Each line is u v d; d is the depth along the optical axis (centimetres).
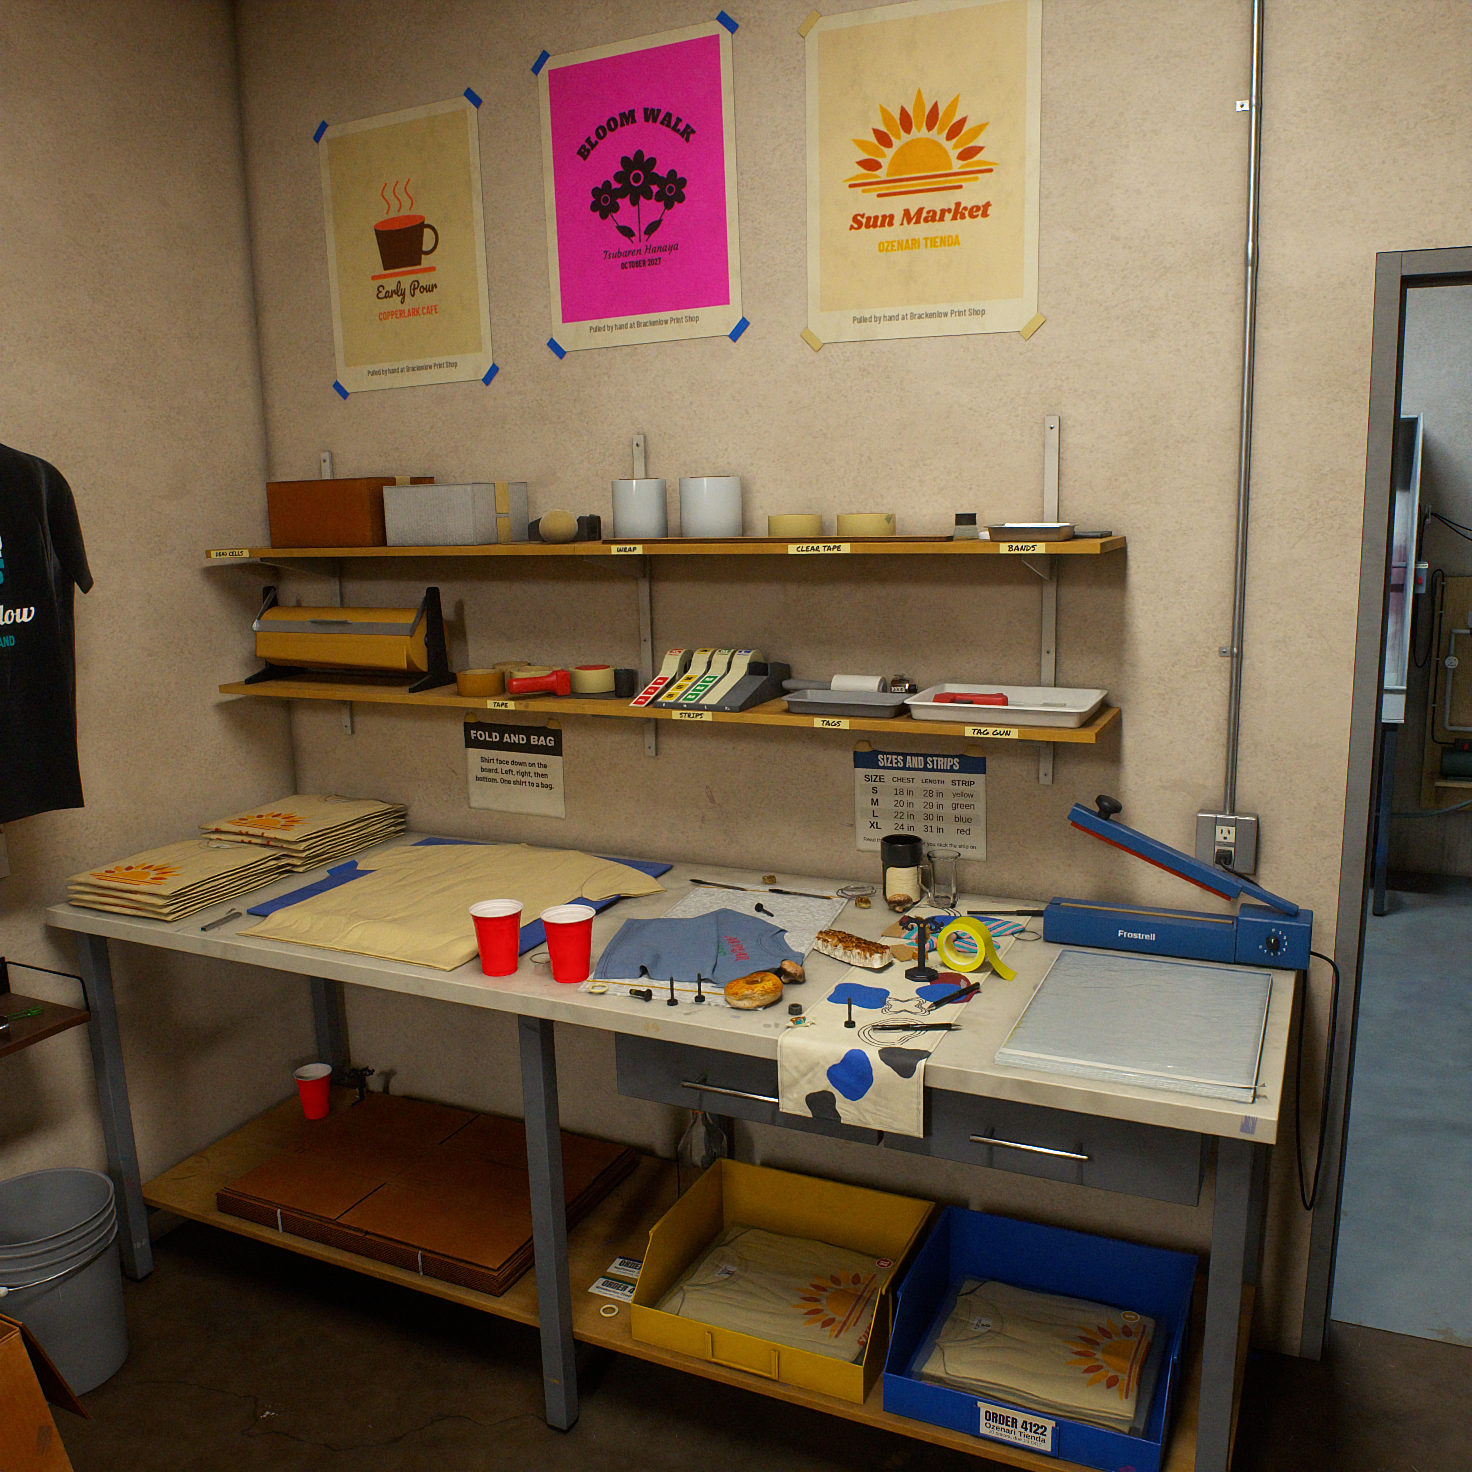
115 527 282.3
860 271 248.3
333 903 261.9
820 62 243.8
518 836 309.7
